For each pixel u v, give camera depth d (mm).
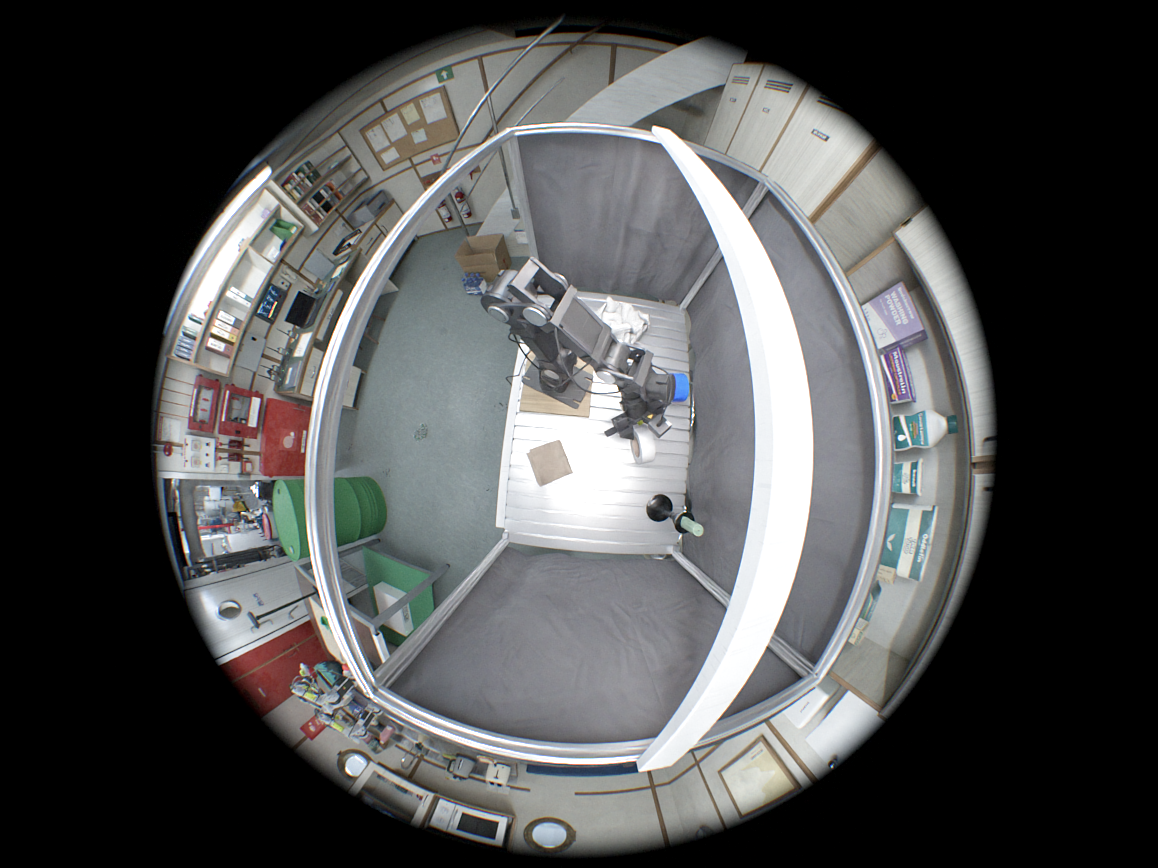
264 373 692
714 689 60
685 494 926
